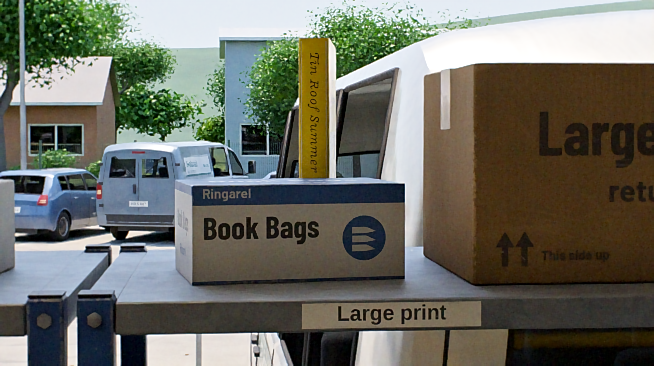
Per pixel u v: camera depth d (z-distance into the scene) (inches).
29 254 54.55
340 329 40.10
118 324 39.47
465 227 44.43
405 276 46.11
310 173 50.41
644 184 43.69
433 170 50.73
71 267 49.53
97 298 39.30
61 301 39.18
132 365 55.93
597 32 105.87
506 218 43.26
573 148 43.37
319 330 40.05
